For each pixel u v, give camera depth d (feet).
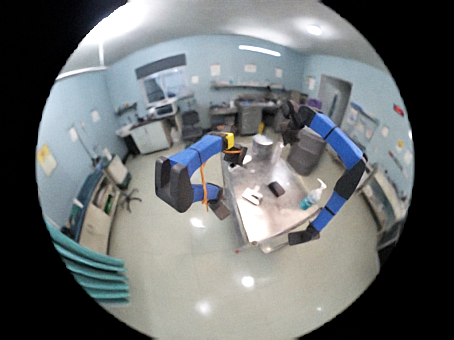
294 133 1.215
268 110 9.488
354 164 0.470
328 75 4.383
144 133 6.623
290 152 5.843
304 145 4.609
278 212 1.653
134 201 4.737
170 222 4.075
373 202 2.200
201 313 1.212
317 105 5.327
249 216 1.661
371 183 2.930
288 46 4.717
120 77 4.183
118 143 6.671
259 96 7.945
